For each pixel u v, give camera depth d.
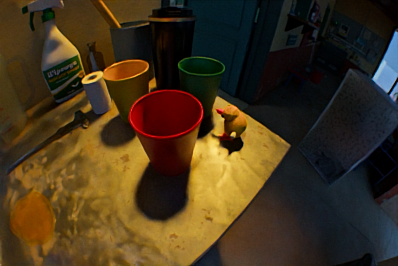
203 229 0.165
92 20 0.284
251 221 0.870
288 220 0.876
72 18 0.236
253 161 0.238
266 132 0.285
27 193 0.138
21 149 0.183
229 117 0.229
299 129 1.504
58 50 0.213
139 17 0.381
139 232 0.152
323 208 0.929
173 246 0.148
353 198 0.976
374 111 0.600
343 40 2.815
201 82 0.222
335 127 0.908
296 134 1.446
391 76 5.025
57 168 0.182
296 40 1.596
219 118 0.296
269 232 0.822
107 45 0.371
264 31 1.102
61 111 0.268
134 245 0.141
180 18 0.207
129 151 0.226
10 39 0.121
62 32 0.239
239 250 0.745
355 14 2.087
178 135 0.133
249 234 0.813
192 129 0.140
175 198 0.188
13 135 0.198
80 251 0.118
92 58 0.261
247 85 1.552
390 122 0.506
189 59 0.255
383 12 1.336
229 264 0.686
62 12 0.202
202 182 0.207
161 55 0.257
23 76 0.209
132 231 0.152
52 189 0.158
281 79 2.082
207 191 0.199
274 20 0.982
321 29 2.765
